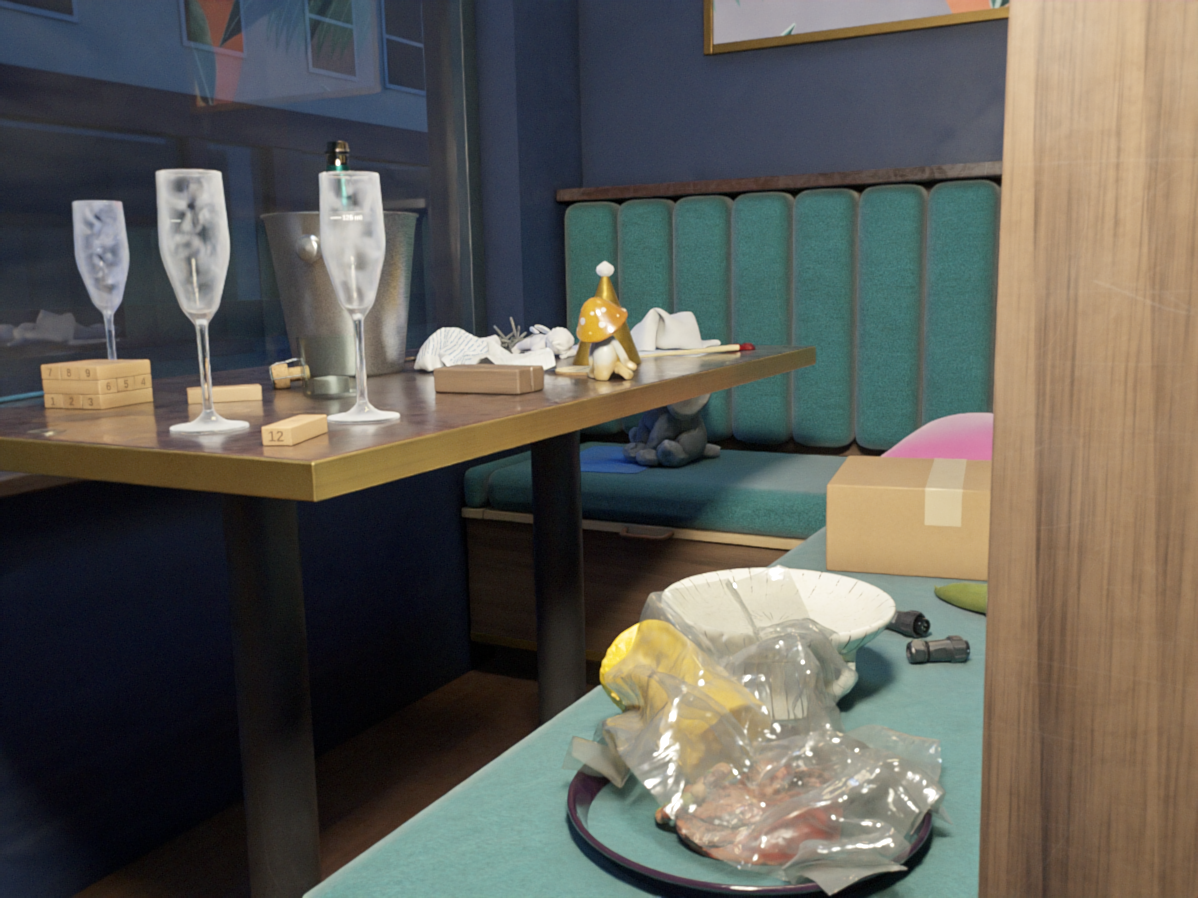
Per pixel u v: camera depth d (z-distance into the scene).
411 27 2.399
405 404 1.149
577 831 0.835
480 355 1.486
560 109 2.705
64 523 1.583
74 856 1.631
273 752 1.239
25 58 1.635
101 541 1.638
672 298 2.632
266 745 1.237
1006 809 0.501
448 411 1.083
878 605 1.071
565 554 1.784
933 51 2.383
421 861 0.798
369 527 2.166
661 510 2.184
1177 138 0.430
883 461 1.671
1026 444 0.473
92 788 1.651
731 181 2.478
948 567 1.472
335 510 2.078
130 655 1.695
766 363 1.646
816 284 2.432
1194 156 0.428
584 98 2.782
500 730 2.175
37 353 1.676
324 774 2.003
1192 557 0.450
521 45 2.538
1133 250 0.443
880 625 0.999
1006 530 0.482
